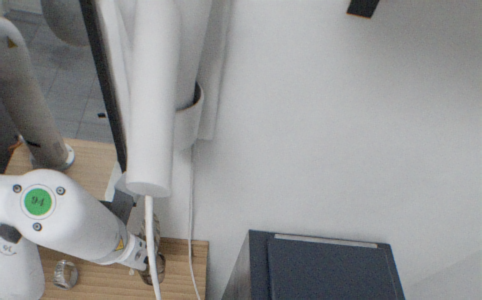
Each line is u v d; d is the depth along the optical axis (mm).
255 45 318
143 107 183
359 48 320
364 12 286
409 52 323
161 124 187
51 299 639
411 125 406
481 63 332
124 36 288
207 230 656
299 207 576
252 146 442
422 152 448
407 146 439
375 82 353
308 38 312
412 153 451
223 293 1001
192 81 268
